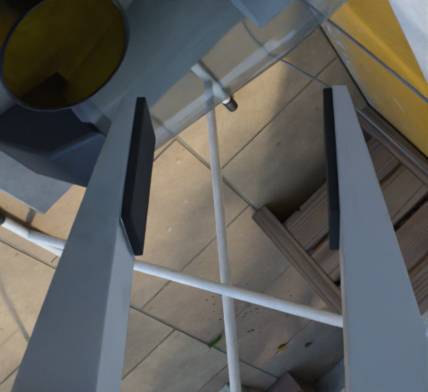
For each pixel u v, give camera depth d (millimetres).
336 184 160
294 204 2536
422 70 1525
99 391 141
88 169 524
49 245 1982
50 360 143
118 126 175
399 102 1982
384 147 2330
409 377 133
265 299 1583
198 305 2606
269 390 3339
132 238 167
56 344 145
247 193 2355
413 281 2152
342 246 150
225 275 1711
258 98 2105
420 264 2195
